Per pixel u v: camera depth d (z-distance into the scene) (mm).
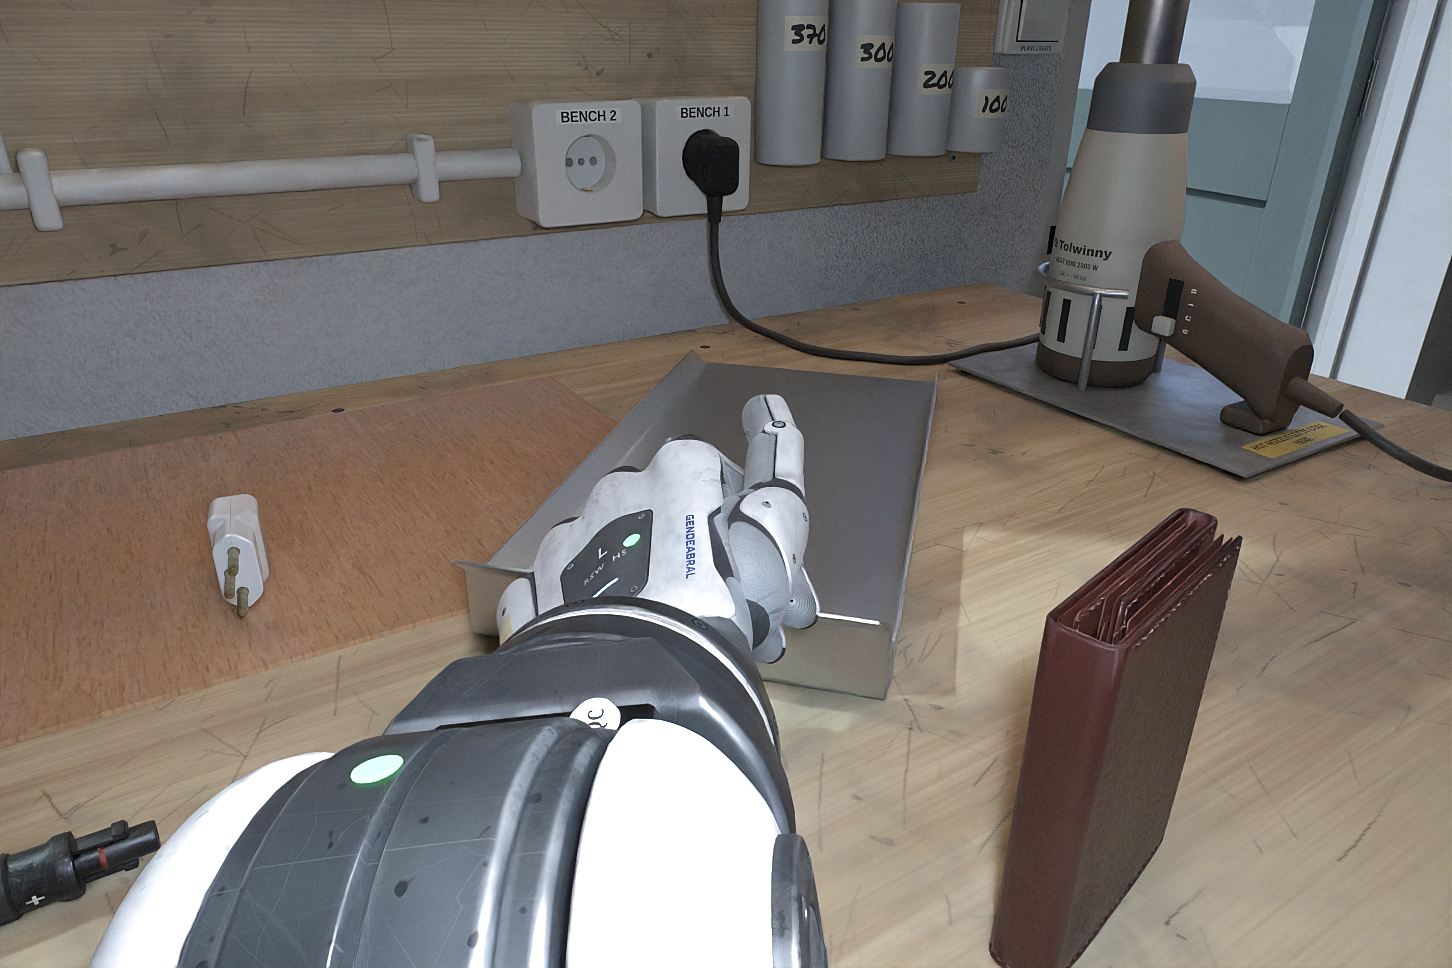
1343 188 1735
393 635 400
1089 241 637
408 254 710
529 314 777
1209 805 318
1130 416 621
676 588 209
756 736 146
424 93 659
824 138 823
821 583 436
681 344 776
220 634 395
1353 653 397
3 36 533
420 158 650
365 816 96
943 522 499
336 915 88
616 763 100
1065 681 220
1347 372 1796
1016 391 683
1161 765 266
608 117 686
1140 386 675
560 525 274
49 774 324
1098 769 224
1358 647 401
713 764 108
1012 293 942
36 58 544
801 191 853
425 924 86
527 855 91
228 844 102
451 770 101
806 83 753
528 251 758
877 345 780
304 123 627
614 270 803
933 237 980
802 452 290
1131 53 608
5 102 544
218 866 100
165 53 575
